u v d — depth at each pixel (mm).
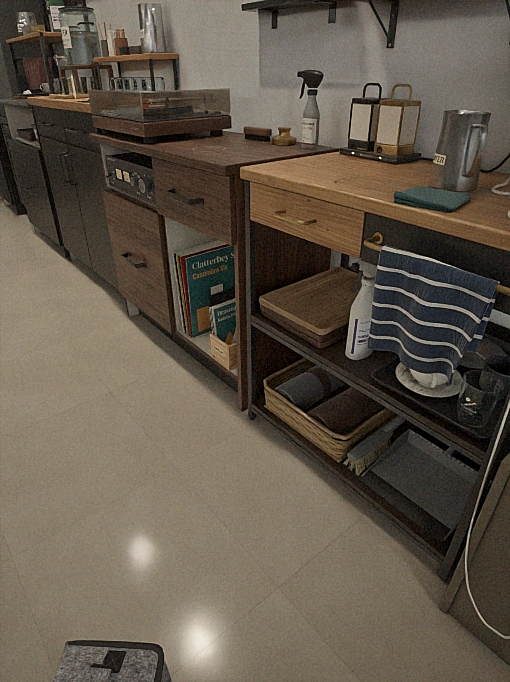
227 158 1151
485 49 936
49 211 2611
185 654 873
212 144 1368
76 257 2705
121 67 2184
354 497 1198
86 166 1926
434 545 992
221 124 1509
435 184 844
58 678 636
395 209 761
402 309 776
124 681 621
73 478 1260
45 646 884
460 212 714
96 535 1104
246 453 1339
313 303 1211
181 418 1475
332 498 1196
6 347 1859
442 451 1178
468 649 873
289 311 1173
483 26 923
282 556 1054
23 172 2799
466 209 729
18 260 2712
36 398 1568
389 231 802
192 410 1509
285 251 1319
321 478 1255
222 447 1361
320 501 1188
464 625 908
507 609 803
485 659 856
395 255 744
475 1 918
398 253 742
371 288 977
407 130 1062
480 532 785
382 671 844
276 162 1096
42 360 1774
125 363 1752
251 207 1087
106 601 963
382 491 1119
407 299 759
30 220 3086
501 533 759
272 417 1366
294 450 1348
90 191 1989
